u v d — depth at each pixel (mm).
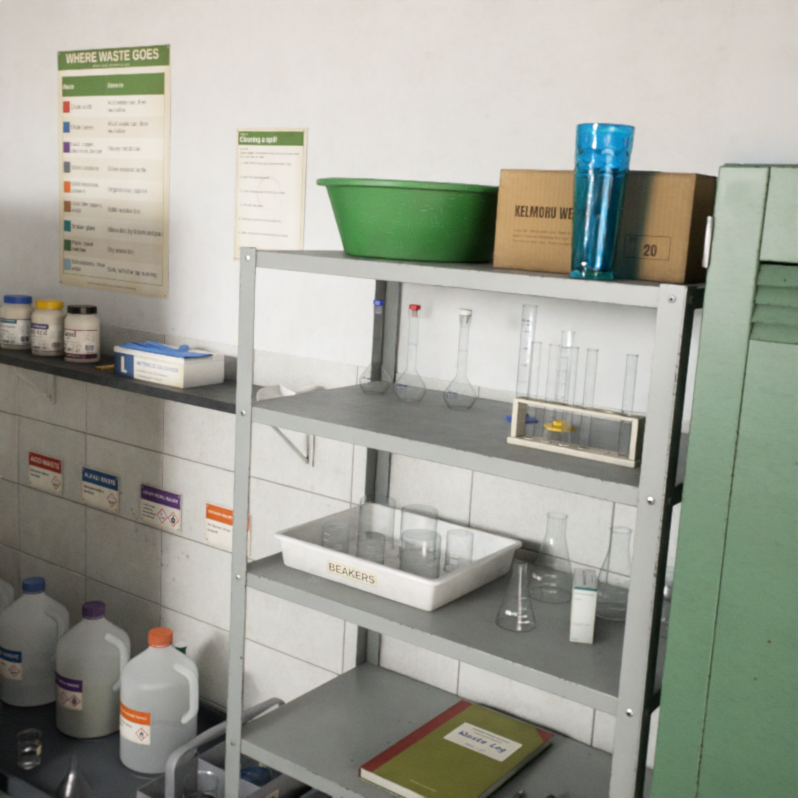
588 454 1499
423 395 1956
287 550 1836
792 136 1595
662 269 1416
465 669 2074
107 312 2610
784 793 1255
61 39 2589
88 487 2725
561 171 1481
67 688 2395
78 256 2646
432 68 1961
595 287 1358
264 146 2230
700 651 1296
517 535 1965
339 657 2272
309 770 1777
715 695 1291
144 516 2604
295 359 2248
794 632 1224
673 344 1301
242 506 1794
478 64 1902
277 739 1873
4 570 3010
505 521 1977
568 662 1512
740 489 1242
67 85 2592
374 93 2047
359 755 1834
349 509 2014
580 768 1834
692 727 1314
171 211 2429
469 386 1990
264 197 2247
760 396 1215
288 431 2285
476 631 1606
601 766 1845
